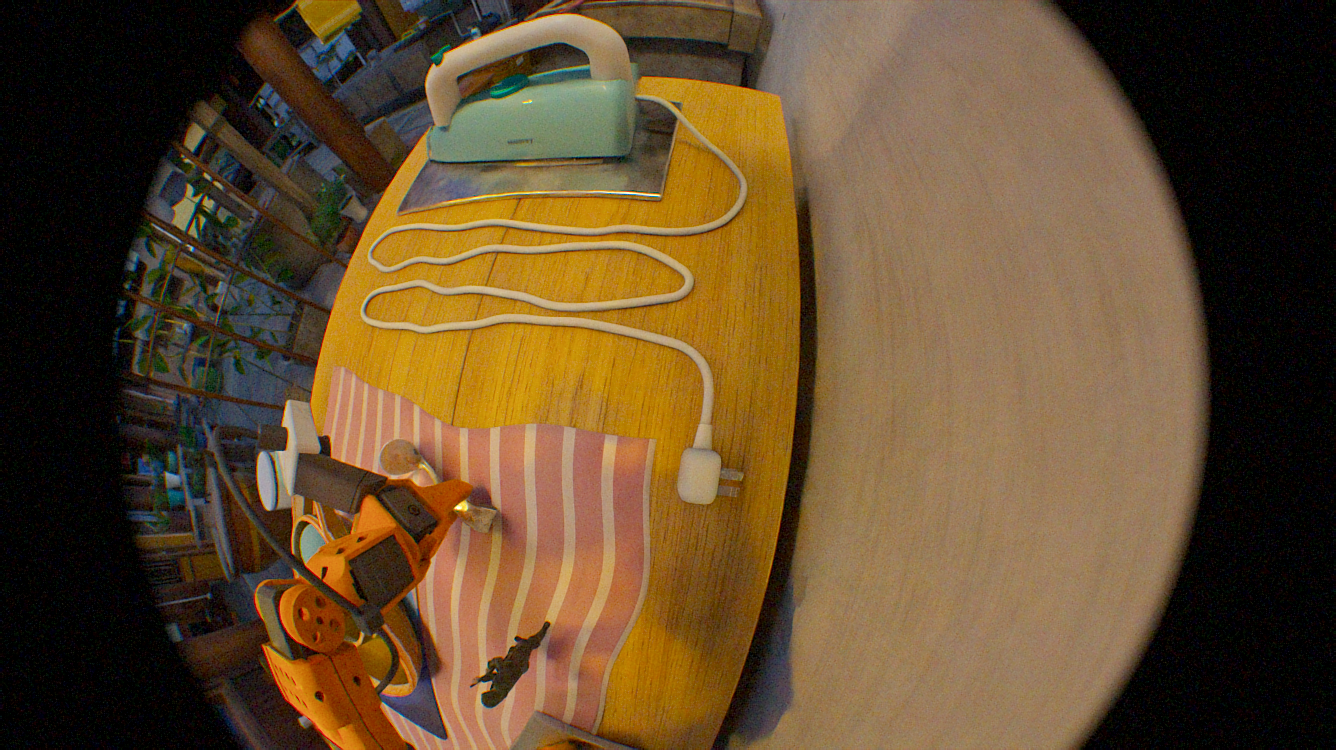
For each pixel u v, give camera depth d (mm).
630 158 250
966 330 93
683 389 223
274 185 490
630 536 206
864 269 185
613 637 192
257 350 590
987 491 71
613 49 150
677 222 245
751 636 193
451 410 221
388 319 235
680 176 255
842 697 101
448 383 224
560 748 148
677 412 221
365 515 104
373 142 913
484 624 191
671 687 184
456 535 204
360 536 90
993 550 59
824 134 232
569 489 211
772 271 238
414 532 114
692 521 209
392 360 228
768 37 412
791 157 344
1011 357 67
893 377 149
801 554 217
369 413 219
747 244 242
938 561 86
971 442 85
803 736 108
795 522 244
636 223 245
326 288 1115
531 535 205
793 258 241
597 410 221
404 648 145
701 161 258
